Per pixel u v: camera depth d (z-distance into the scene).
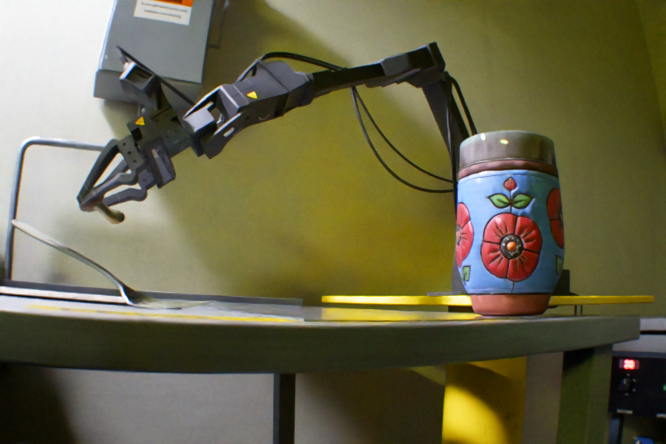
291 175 1.006
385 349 0.220
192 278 0.893
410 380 1.097
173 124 0.545
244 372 0.189
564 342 0.282
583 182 1.494
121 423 0.798
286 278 0.981
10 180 0.742
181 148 0.559
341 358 0.209
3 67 0.738
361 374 1.040
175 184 0.892
